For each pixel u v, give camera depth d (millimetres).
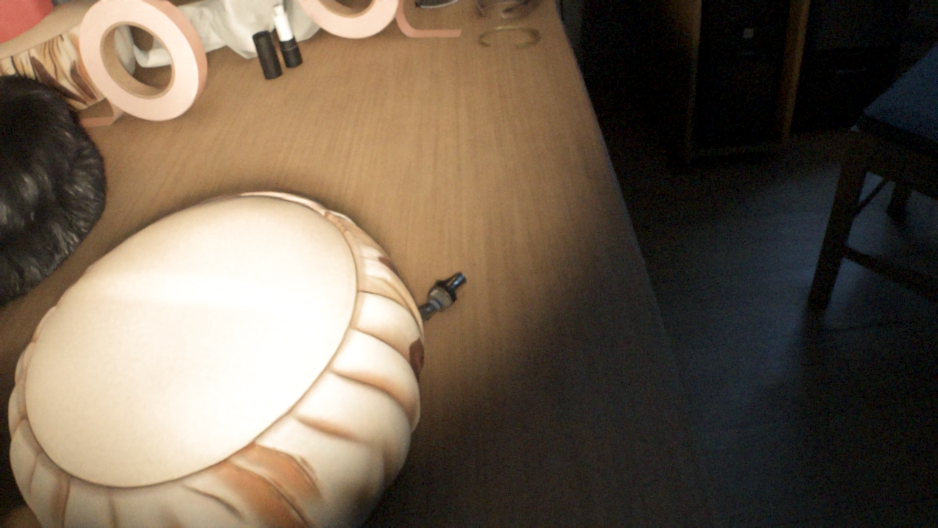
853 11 1557
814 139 1761
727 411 1149
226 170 537
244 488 224
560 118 529
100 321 263
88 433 229
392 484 298
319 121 580
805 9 1407
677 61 1609
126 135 621
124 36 714
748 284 1378
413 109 573
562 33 662
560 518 275
